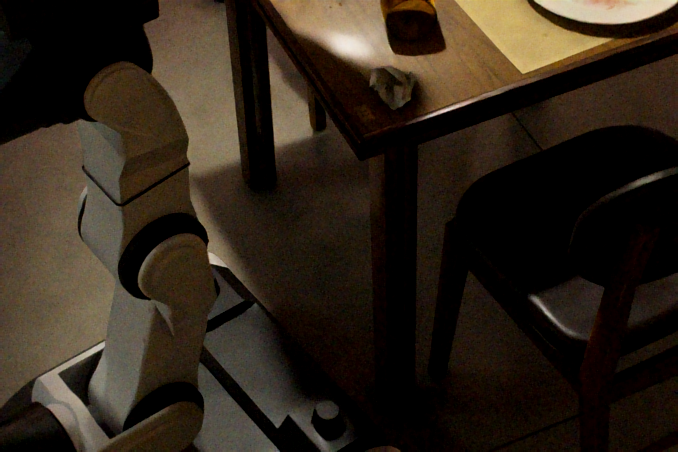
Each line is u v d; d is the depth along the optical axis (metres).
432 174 3.557
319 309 3.327
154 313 2.651
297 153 3.609
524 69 2.639
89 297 3.364
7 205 3.535
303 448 2.867
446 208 3.492
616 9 2.716
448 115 2.591
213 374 3.008
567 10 2.702
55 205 3.531
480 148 3.602
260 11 2.793
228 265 3.409
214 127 3.668
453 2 2.750
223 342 3.031
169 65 3.802
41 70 2.210
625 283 2.471
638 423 3.125
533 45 2.677
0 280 3.400
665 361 2.713
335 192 3.531
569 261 2.484
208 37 3.859
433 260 3.401
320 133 3.646
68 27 2.166
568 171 2.888
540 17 2.720
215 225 3.481
